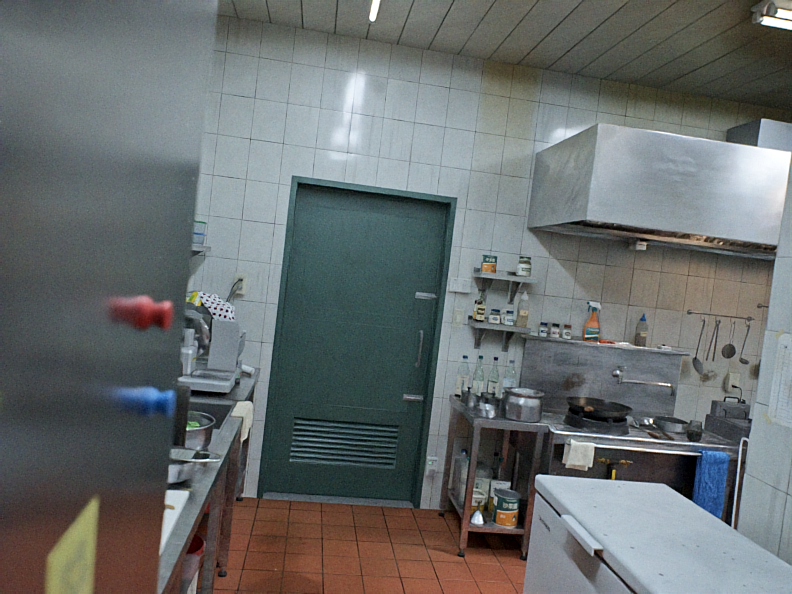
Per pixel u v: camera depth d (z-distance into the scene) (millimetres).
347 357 4225
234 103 3927
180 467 1893
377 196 4171
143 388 521
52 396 332
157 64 457
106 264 394
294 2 3560
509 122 4162
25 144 272
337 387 4228
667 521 2072
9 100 254
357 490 4289
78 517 395
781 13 2866
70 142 319
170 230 554
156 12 440
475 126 4133
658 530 1982
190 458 1939
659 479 3697
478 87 4121
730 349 4358
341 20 3746
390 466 4320
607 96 4239
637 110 4272
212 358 3338
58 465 351
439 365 4199
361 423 4292
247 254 3992
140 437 529
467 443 4257
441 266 4219
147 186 466
